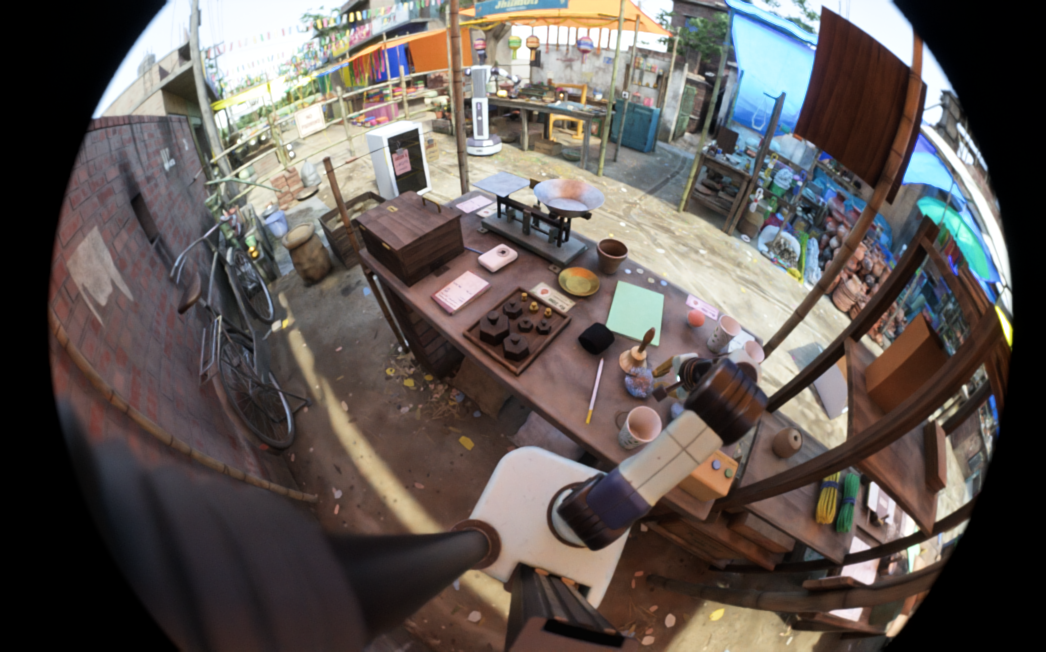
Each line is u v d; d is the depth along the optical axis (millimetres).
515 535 389
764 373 1708
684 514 549
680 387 516
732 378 230
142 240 502
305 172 3309
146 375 384
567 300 929
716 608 787
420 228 892
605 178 3550
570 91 4564
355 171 3818
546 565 357
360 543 81
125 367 265
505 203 1084
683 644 680
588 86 5521
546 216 1006
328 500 1129
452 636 770
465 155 1354
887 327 1770
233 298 1921
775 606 281
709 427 240
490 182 1044
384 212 969
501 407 1480
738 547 668
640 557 1046
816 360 491
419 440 1413
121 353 257
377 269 1012
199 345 927
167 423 413
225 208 2693
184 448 414
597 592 324
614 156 3989
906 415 142
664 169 4062
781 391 607
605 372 768
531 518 409
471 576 990
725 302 2152
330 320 1897
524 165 3711
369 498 1179
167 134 763
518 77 3329
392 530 1092
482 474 1323
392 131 2364
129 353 307
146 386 363
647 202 3179
